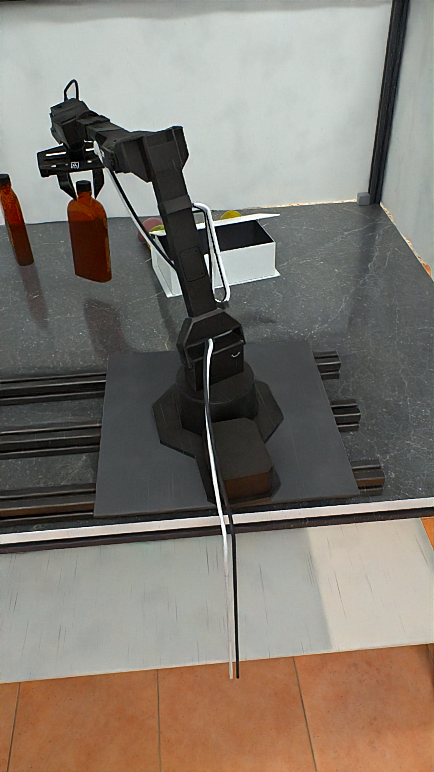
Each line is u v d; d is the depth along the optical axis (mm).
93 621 1383
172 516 910
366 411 1067
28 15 1392
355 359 1181
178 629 1360
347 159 1670
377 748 1371
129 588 1444
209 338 902
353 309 1315
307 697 1462
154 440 968
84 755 1384
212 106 1550
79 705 1469
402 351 1195
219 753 1376
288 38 1468
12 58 1450
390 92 1532
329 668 1512
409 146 1479
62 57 1455
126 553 1519
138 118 1551
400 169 1562
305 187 1712
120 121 1554
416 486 935
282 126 1597
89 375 1117
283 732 1404
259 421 978
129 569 1484
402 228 1563
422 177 1431
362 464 919
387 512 958
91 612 1401
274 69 1506
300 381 1065
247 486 847
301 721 1421
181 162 837
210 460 821
